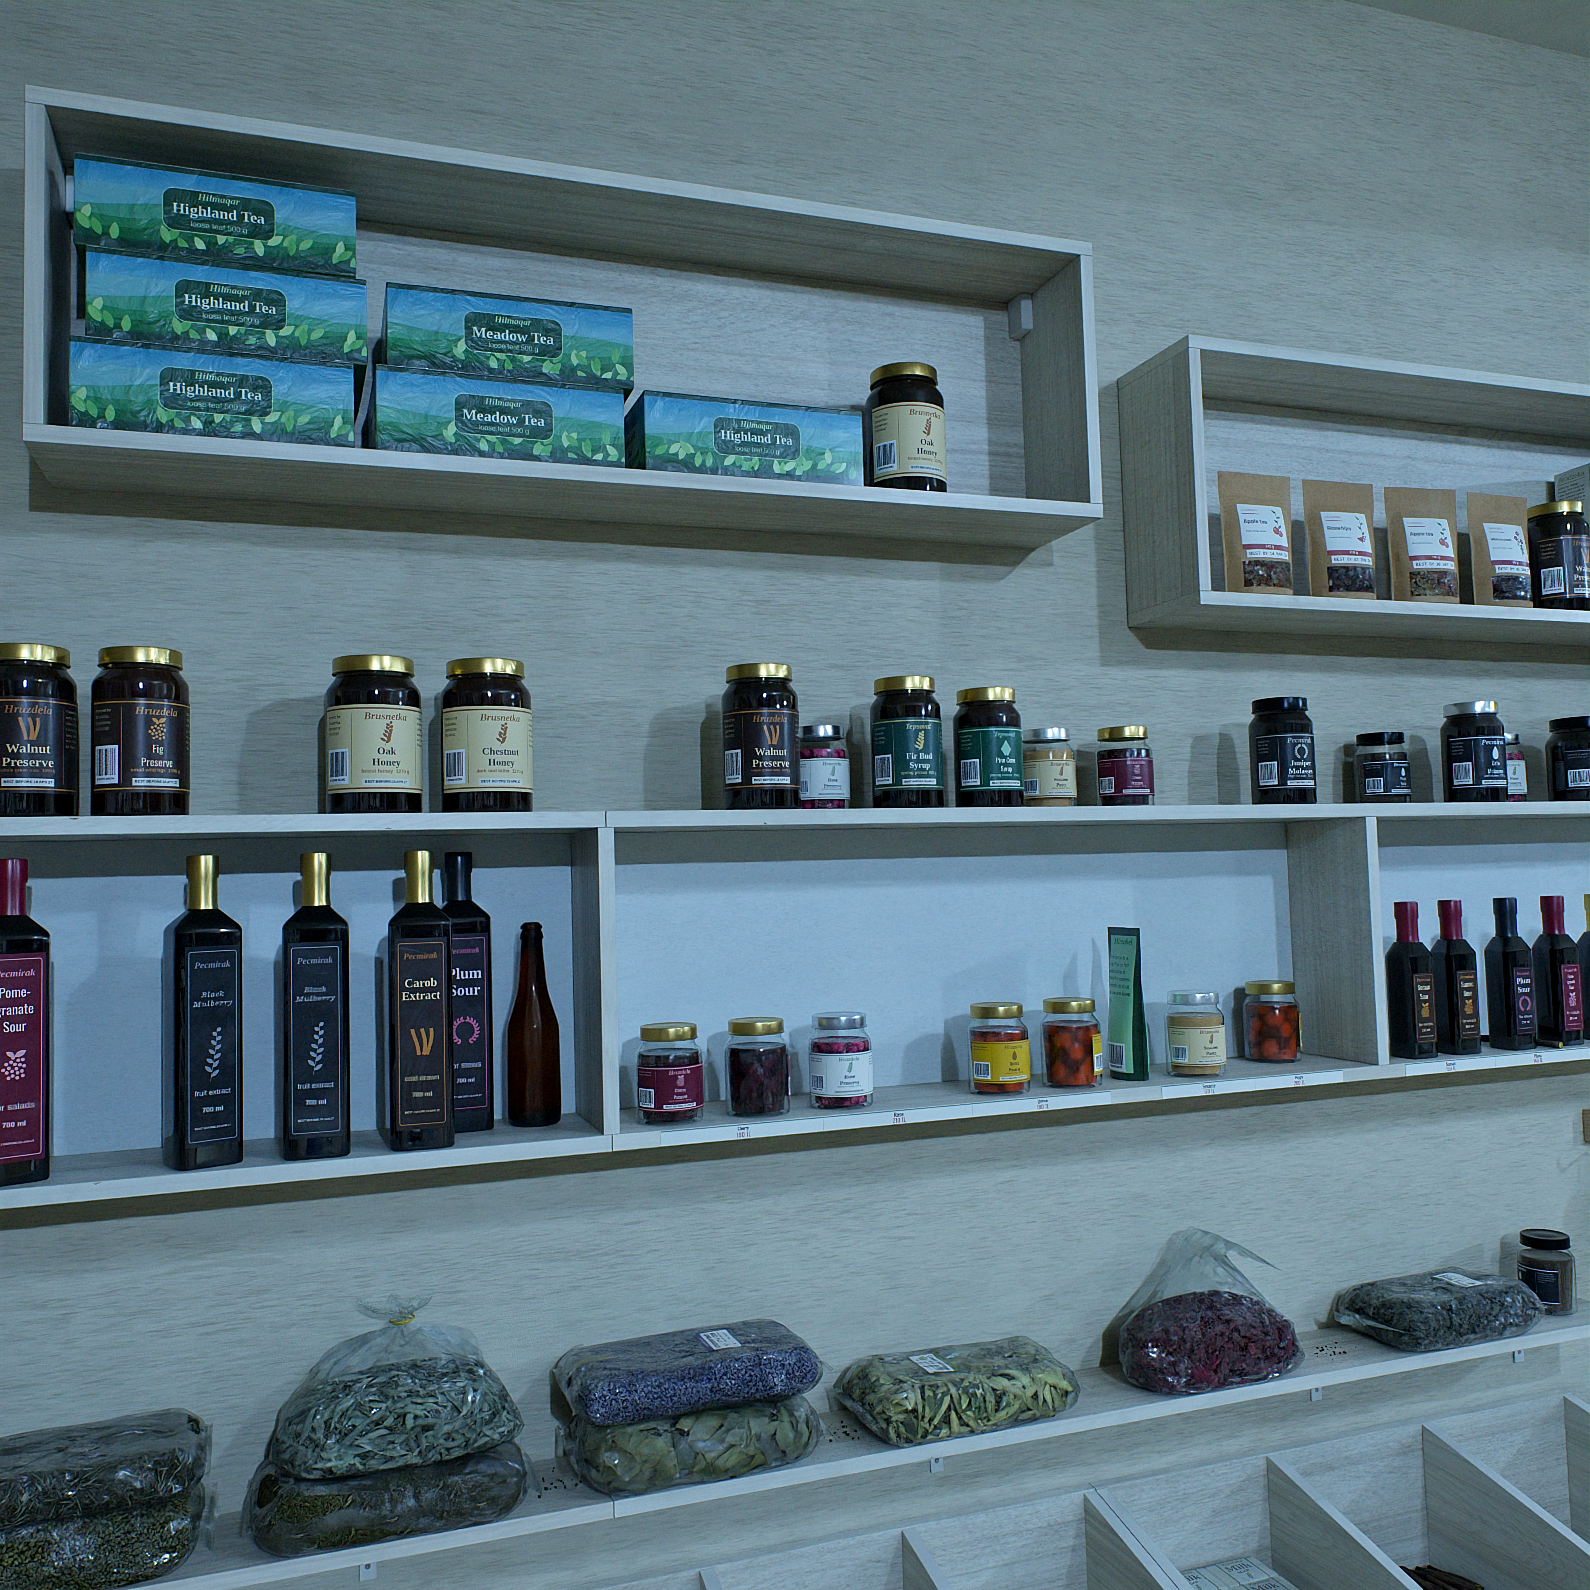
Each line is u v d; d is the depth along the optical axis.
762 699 1.576
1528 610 1.962
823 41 1.833
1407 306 2.143
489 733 1.470
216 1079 1.364
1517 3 2.159
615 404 1.537
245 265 1.415
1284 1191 1.957
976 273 1.795
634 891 1.663
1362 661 2.067
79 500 1.494
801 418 1.611
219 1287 1.489
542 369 1.512
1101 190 1.966
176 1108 1.347
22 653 1.334
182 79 1.558
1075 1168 1.848
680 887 1.682
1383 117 2.152
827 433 1.621
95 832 1.326
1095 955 1.871
